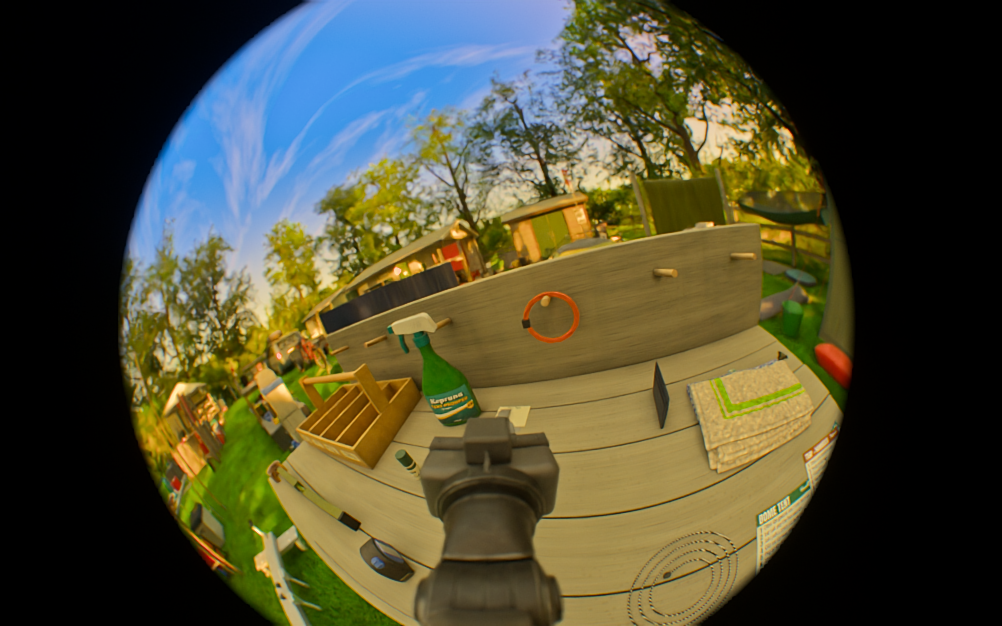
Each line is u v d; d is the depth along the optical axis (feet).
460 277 38.097
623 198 145.526
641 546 0.351
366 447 1.262
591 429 1.068
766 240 4.408
